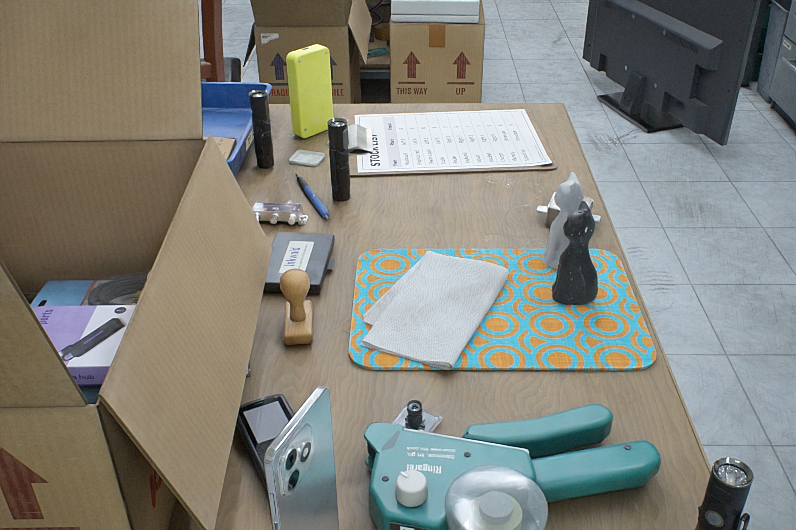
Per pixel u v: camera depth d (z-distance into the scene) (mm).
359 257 1005
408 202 1127
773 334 2060
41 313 766
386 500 644
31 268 933
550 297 931
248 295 807
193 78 841
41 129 846
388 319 885
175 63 840
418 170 1199
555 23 4194
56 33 838
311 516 601
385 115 1367
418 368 833
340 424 772
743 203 2618
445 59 2555
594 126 3126
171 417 589
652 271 2301
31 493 559
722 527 584
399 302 908
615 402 792
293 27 2518
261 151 1198
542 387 811
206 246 743
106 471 549
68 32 838
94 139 848
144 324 594
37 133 846
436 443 694
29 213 895
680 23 2895
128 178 872
